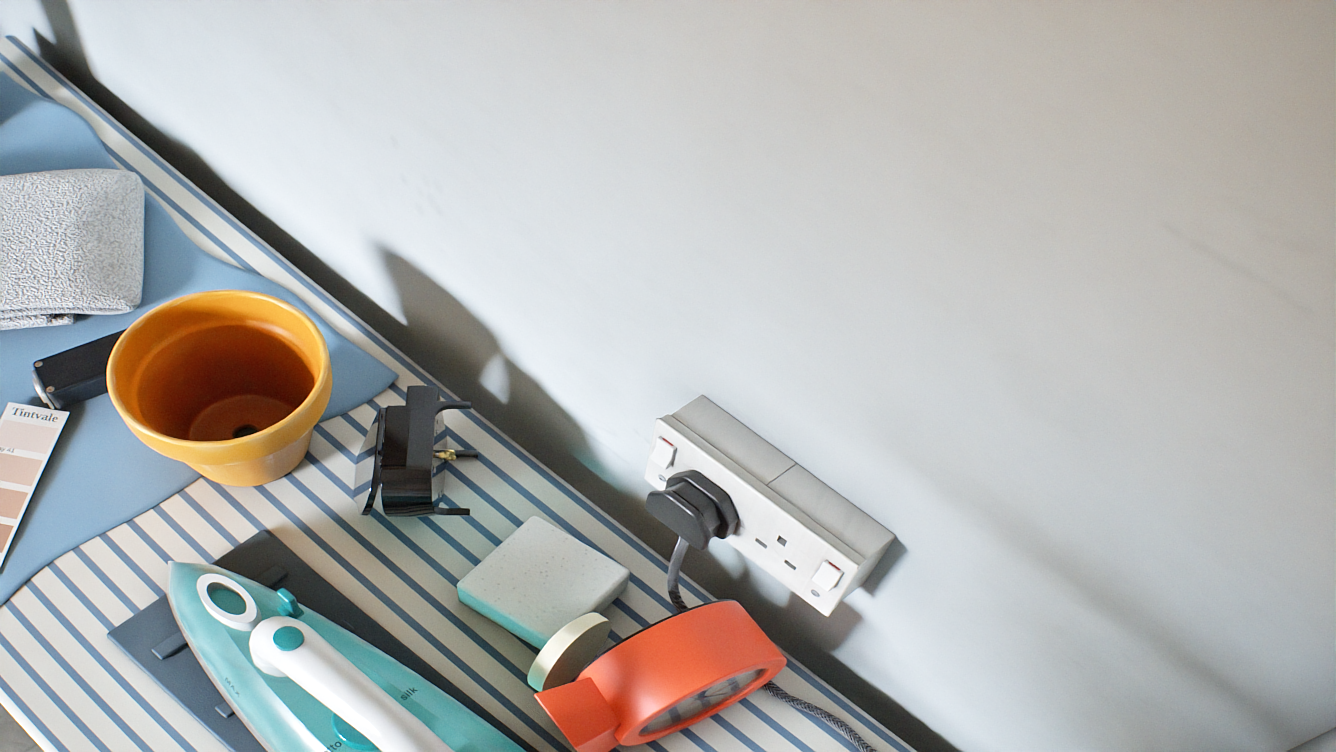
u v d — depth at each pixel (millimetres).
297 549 970
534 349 951
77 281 1052
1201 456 547
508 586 929
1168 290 497
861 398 703
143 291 1090
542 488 1013
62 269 1054
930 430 678
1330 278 437
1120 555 635
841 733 918
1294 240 437
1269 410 501
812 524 775
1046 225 521
